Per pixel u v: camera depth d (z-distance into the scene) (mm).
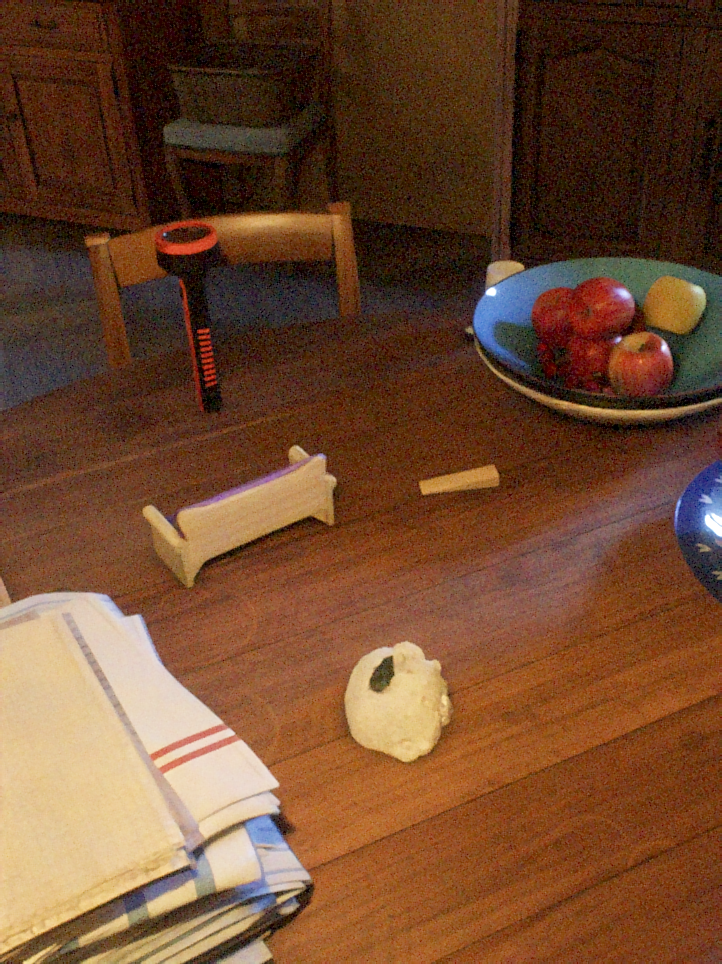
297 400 1554
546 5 2820
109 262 1694
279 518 1265
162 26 3649
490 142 3654
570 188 3063
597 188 3030
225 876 799
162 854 760
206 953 844
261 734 1058
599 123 2930
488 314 1529
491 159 3685
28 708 871
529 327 1565
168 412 1545
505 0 2857
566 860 929
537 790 989
